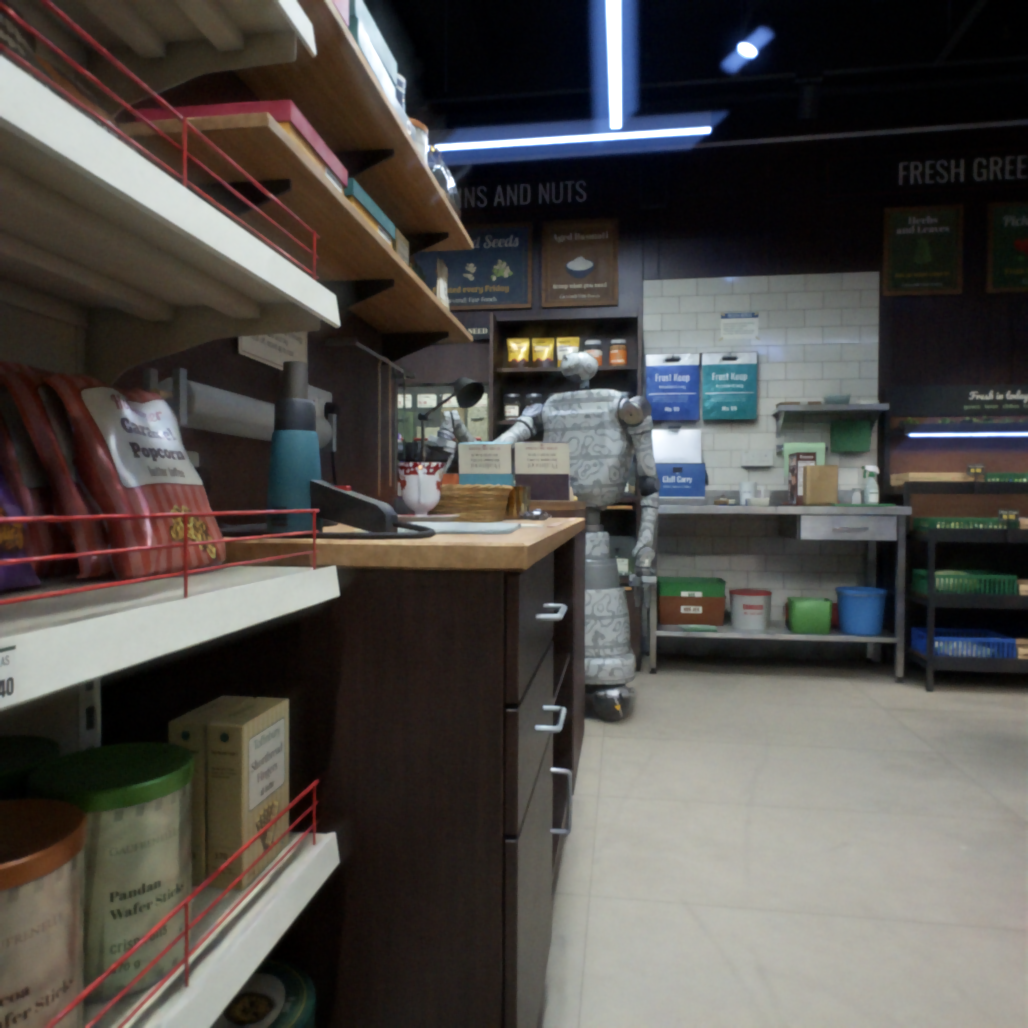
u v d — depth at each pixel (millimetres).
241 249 677
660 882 1811
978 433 4015
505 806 954
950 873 1861
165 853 640
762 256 4394
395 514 1081
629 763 2632
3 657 414
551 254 4561
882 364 4308
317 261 1539
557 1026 1313
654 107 4419
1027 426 3961
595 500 3168
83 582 740
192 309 931
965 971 1472
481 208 4608
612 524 4527
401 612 958
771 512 3878
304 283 814
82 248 719
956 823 2151
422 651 955
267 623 985
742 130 4400
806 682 3825
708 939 1576
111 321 947
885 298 4301
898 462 4274
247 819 793
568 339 4443
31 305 861
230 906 754
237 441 1394
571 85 3333
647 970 1471
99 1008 602
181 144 1034
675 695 3557
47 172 552
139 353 942
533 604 1101
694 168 4443
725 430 4440
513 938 954
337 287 1674
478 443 2423
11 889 487
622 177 4504
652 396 4436
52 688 453
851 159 4296
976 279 4230
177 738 793
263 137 1013
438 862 956
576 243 4538
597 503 3182
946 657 3634
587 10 4368
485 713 945
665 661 4312
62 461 753
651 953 1526
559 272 4555
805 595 4389
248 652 989
